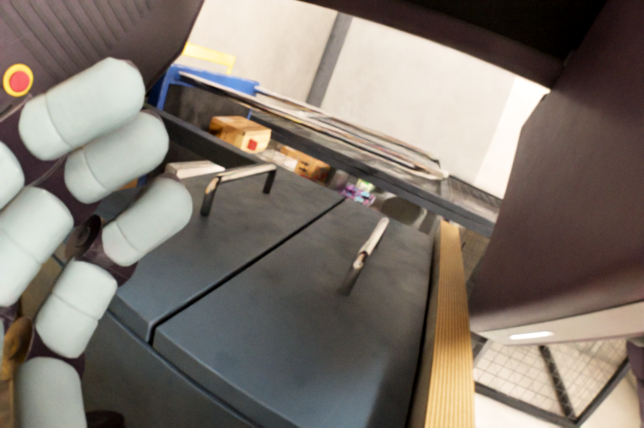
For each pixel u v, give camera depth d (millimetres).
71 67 498
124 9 542
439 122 1856
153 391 184
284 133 1302
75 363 64
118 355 194
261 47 1456
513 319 244
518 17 326
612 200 156
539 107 392
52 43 448
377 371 202
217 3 1096
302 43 1777
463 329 246
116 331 190
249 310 223
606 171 174
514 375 1257
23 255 59
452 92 1810
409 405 179
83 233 75
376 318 262
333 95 2077
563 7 284
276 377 174
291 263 303
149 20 604
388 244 424
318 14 1793
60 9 435
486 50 387
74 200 70
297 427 147
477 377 1199
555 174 263
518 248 283
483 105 1751
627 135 161
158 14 617
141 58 629
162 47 666
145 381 186
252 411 157
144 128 71
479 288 344
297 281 279
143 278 212
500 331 284
